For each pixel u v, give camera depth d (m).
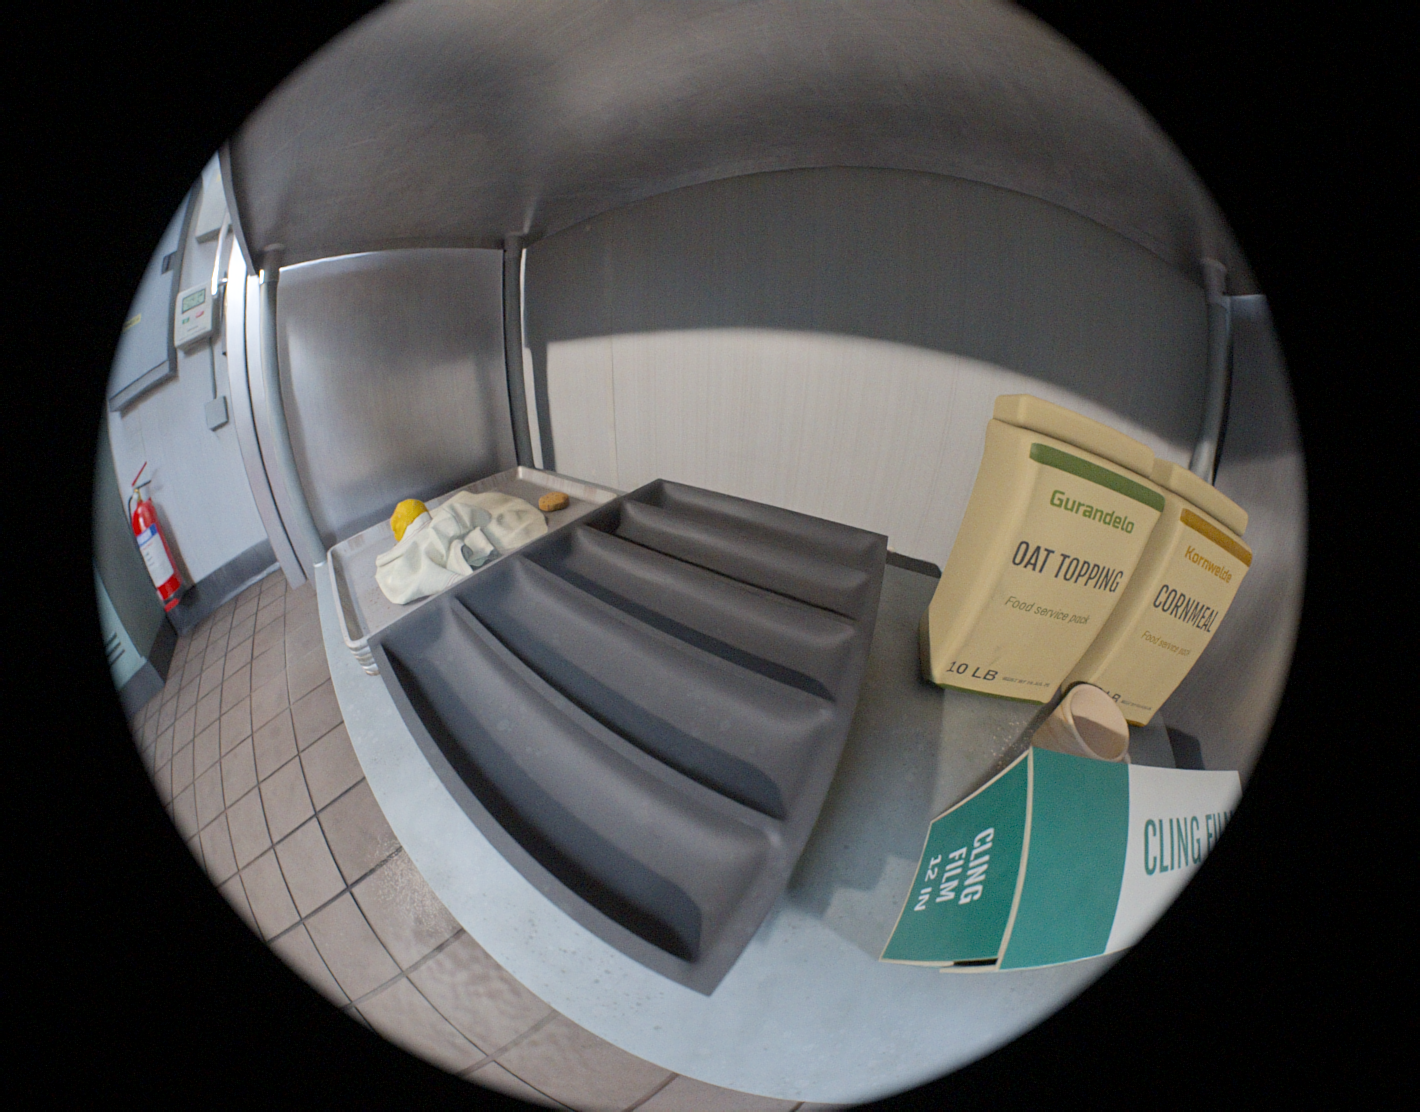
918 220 0.300
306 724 0.295
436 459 0.719
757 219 0.415
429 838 0.132
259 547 0.591
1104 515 0.146
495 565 0.289
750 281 0.472
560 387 0.788
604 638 0.248
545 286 0.685
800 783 0.138
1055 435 0.175
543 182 0.372
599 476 0.834
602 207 0.501
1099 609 0.164
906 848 0.148
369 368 0.490
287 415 0.339
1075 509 0.162
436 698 0.178
